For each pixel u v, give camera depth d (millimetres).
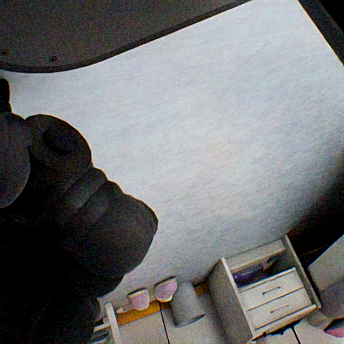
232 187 1733
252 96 1259
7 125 59
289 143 1616
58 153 61
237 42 1043
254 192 1873
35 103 939
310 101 1422
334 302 2331
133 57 946
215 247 2291
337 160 1973
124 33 499
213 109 1232
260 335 2440
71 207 59
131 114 1102
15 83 873
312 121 1547
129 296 2345
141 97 1064
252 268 2629
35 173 59
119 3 463
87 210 59
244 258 2575
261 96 1278
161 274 2300
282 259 2705
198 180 1558
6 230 81
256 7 974
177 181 1499
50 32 458
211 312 2718
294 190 2063
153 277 2288
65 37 470
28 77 874
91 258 58
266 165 1693
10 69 476
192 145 1344
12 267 86
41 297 86
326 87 1391
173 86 1079
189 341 2599
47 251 82
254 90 1238
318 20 337
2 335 88
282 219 2370
